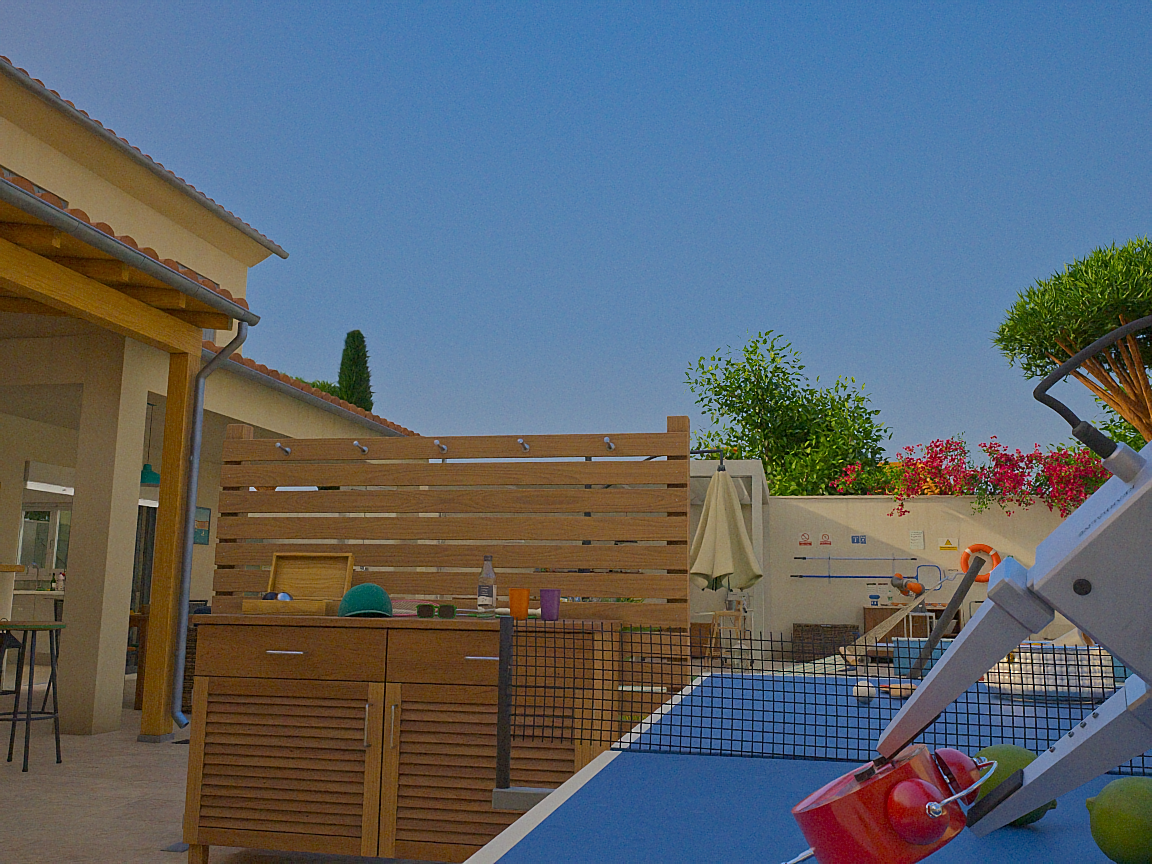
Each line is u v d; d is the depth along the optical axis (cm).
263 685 353.2
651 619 379.7
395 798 337.9
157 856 373.3
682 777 106.6
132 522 725.2
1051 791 41.7
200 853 352.1
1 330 749.1
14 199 487.4
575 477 393.9
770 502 1726.8
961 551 1653.8
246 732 352.2
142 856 372.9
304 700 350.1
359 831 339.3
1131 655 37.7
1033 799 42.1
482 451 403.1
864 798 42.1
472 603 394.4
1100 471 1621.8
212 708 356.2
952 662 41.8
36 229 535.5
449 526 401.0
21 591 1305.0
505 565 394.1
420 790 337.4
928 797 40.8
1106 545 37.0
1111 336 38.8
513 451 400.5
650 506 386.3
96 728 684.2
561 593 388.0
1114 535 36.8
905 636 1584.9
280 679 352.4
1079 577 37.7
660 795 96.7
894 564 1670.9
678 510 384.0
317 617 352.0
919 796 40.9
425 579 399.6
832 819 42.6
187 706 808.4
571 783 101.9
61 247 577.1
